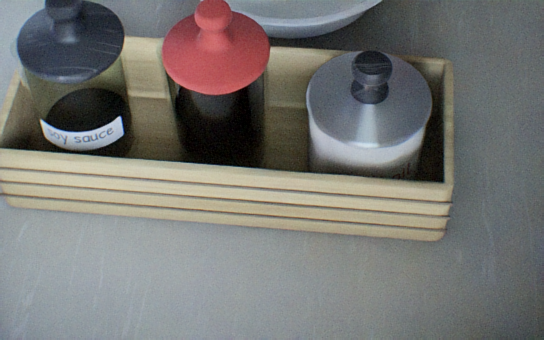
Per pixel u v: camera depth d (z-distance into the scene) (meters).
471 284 0.578
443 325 0.562
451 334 0.558
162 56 0.560
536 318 0.564
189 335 0.560
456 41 0.698
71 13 0.546
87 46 0.559
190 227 0.604
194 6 0.722
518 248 0.593
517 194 0.617
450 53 0.691
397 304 0.570
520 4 0.720
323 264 0.587
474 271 0.583
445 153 0.573
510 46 0.695
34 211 0.613
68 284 0.581
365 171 0.576
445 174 0.564
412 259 0.589
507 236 0.598
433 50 0.693
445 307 0.569
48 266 0.588
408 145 0.570
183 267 0.587
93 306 0.572
